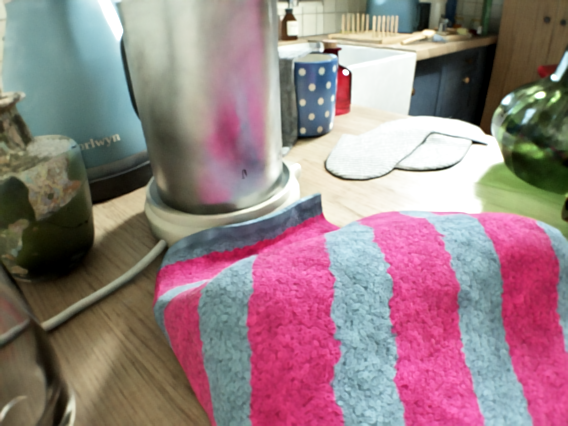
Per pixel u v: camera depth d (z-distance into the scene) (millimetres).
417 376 114
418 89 1390
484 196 299
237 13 166
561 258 136
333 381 110
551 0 1607
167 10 159
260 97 197
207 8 160
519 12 1761
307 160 372
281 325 119
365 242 148
